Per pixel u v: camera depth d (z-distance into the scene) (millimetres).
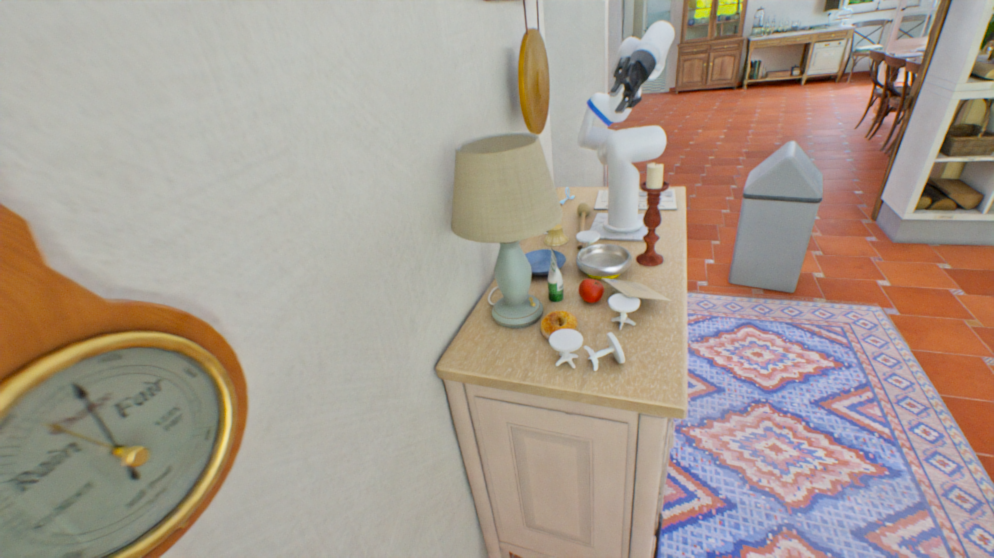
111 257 401
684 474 1736
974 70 2534
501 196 844
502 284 1032
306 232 618
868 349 2185
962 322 2274
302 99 592
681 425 1937
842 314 2434
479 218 871
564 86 3184
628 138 1279
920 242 2953
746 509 1588
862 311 2435
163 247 442
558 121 3332
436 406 1038
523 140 954
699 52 8199
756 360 2217
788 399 1984
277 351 586
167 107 435
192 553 497
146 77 417
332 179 657
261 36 527
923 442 1727
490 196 848
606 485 1029
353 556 779
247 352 543
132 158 411
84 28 371
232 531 543
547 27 3018
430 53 888
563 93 3212
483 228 874
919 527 1470
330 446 700
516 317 1056
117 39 393
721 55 8102
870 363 2106
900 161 2981
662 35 1164
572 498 1105
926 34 6868
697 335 2438
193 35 454
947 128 2577
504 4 1235
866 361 2120
